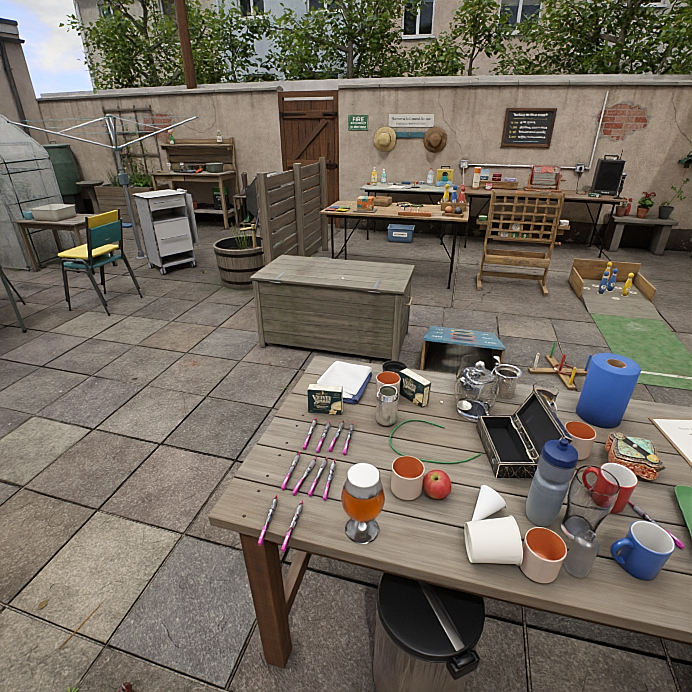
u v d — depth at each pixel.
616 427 1.263
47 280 4.734
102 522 1.861
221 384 2.840
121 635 1.443
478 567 0.872
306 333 3.128
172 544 1.766
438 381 1.494
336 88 8.042
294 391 1.446
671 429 1.245
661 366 2.994
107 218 3.676
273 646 1.294
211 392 2.757
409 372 1.384
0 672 1.331
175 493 2.012
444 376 1.523
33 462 2.188
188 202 4.881
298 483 1.063
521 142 5.592
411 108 5.774
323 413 1.335
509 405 1.366
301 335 3.155
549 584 0.836
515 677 1.324
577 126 5.344
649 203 5.242
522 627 1.461
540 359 3.105
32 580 1.616
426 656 1.001
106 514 1.900
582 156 5.482
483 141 5.722
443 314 3.835
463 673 0.993
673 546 0.804
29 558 1.700
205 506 1.944
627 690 1.282
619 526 0.953
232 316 3.816
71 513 1.903
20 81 6.932
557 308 3.933
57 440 2.342
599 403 1.234
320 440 1.206
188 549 1.745
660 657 1.367
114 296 4.274
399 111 5.831
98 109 7.030
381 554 0.901
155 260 4.869
